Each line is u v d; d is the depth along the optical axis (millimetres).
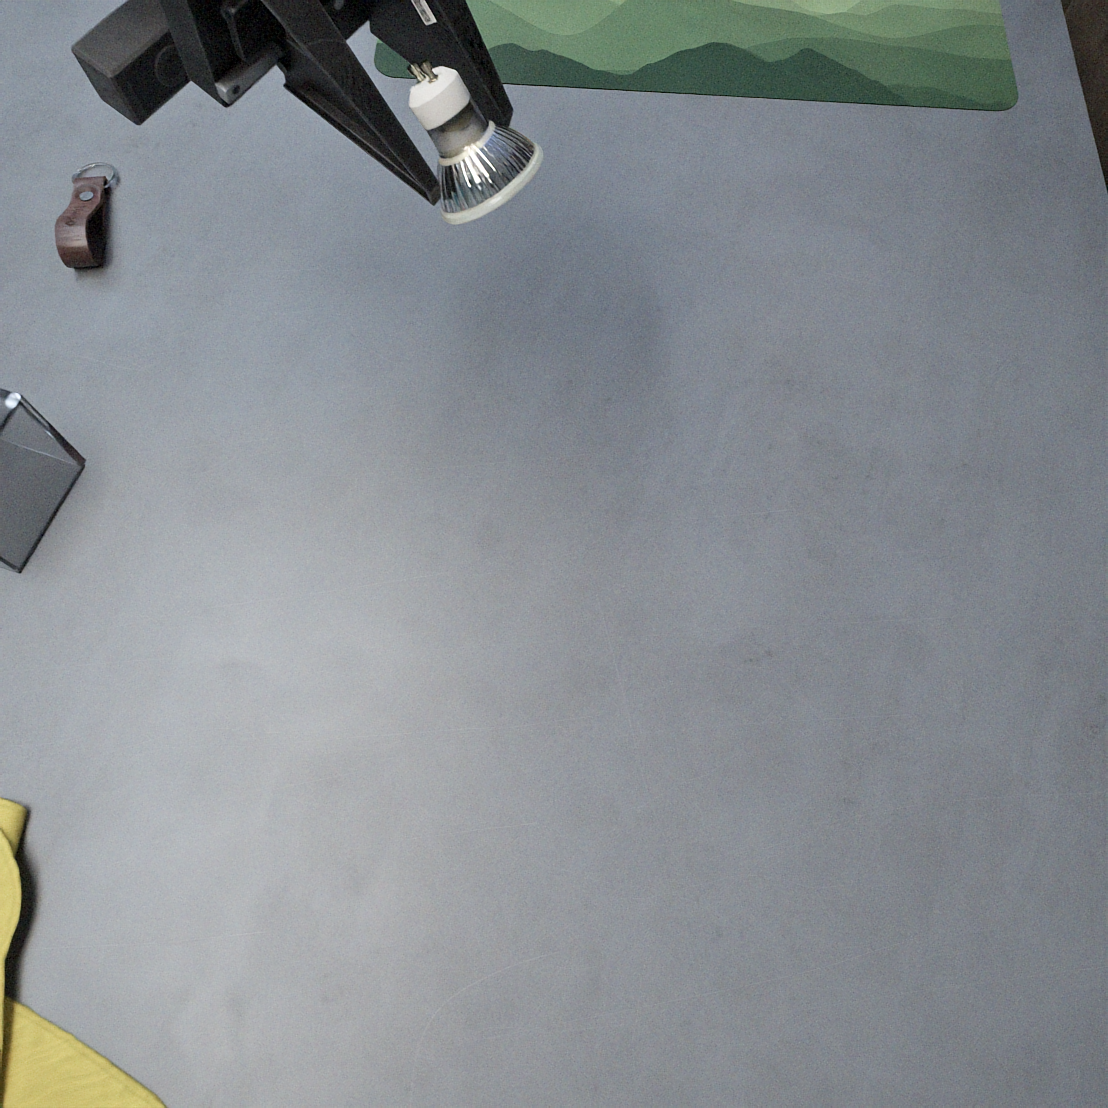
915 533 537
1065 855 467
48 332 581
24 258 603
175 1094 418
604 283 604
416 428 558
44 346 576
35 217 617
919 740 488
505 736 485
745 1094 422
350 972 439
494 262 609
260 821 466
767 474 550
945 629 513
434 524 533
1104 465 557
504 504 539
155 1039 426
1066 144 661
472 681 497
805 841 467
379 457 550
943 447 560
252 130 652
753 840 467
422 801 471
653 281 605
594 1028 432
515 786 475
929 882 460
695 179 641
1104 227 631
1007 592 523
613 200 632
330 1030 429
